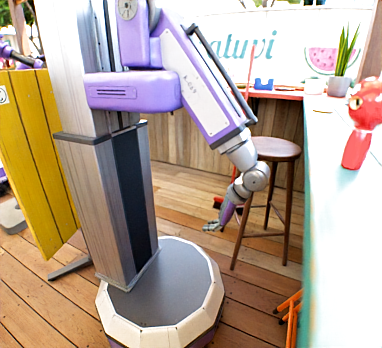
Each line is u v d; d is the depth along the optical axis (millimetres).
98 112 580
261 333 942
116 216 725
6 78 562
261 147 1064
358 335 117
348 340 115
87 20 483
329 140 477
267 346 890
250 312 1034
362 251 179
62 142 628
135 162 764
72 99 564
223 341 916
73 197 738
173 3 469
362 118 286
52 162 784
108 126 624
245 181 535
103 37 538
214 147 515
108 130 629
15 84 593
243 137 486
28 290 1115
